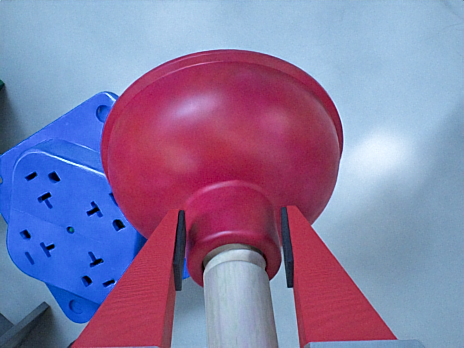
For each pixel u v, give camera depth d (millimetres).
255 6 352
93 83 398
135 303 203
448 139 341
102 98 366
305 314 196
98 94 366
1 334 464
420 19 328
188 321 427
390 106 345
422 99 339
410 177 353
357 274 379
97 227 368
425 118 341
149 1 371
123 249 367
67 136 380
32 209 379
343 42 343
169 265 220
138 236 362
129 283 212
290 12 347
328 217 375
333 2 339
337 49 345
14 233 389
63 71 402
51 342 471
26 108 419
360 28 338
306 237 232
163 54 378
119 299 205
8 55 411
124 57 386
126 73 389
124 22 380
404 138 348
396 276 372
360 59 343
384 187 359
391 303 378
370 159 357
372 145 354
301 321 199
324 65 350
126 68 388
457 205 349
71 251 379
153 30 375
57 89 407
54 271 388
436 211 354
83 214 369
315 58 350
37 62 406
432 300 369
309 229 236
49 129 383
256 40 358
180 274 227
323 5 341
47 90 410
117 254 370
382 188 359
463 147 339
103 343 188
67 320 460
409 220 360
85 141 377
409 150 349
